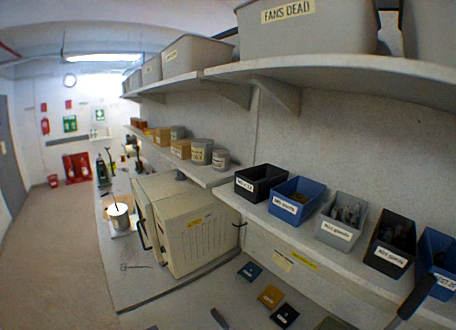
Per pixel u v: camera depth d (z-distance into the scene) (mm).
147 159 2068
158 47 3647
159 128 999
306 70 259
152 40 3307
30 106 2145
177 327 460
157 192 711
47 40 1852
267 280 690
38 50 1881
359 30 173
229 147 820
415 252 186
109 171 1716
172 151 878
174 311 522
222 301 587
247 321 503
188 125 1088
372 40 214
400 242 253
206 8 1783
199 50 542
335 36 202
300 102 511
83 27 1155
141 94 1191
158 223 621
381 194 360
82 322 814
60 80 2457
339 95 411
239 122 739
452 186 200
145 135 1336
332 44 211
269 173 619
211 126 900
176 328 455
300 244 340
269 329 465
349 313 430
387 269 217
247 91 646
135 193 742
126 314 464
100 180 1390
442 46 85
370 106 351
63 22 914
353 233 277
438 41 87
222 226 748
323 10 197
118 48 3057
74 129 2916
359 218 373
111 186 1412
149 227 652
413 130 273
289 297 596
